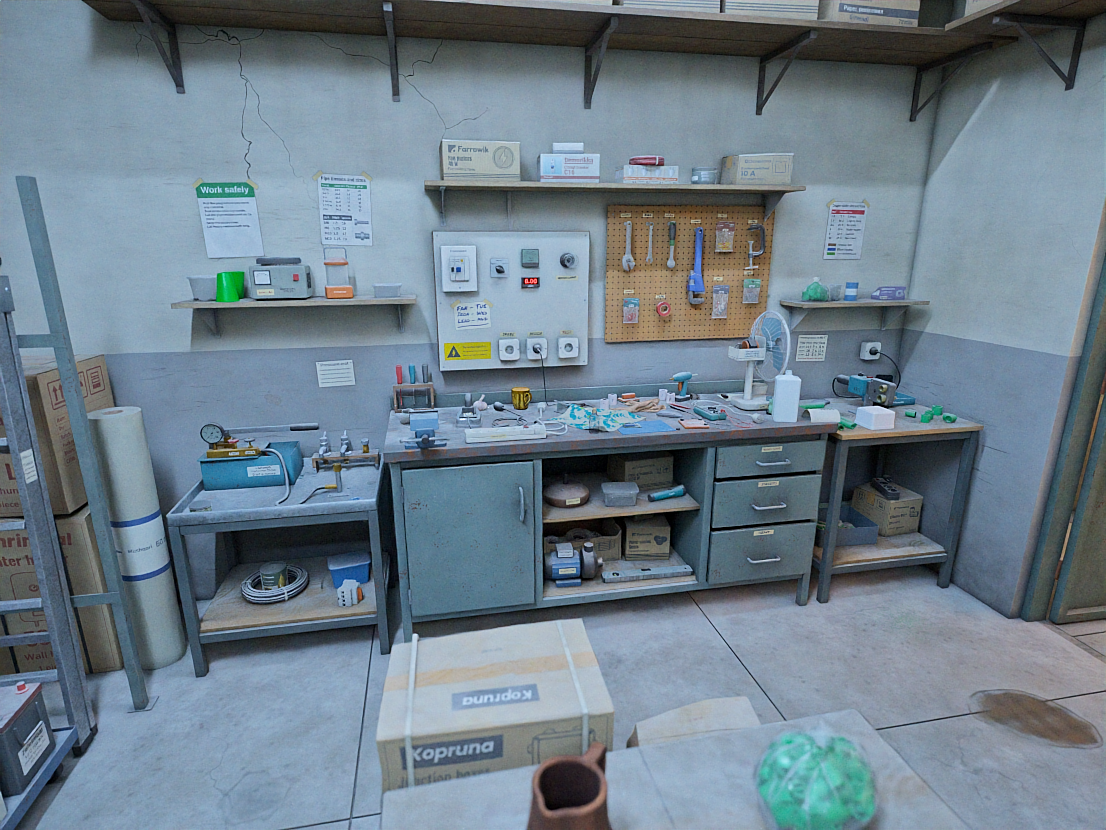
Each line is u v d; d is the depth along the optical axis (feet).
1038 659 7.914
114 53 7.321
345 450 8.668
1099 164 7.256
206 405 8.576
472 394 9.146
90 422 6.916
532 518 7.803
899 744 6.583
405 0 6.661
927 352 9.911
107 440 6.970
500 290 8.577
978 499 9.133
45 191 7.554
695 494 8.681
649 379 9.751
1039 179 7.966
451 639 4.553
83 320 8.005
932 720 6.932
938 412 9.321
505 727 3.738
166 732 6.783
